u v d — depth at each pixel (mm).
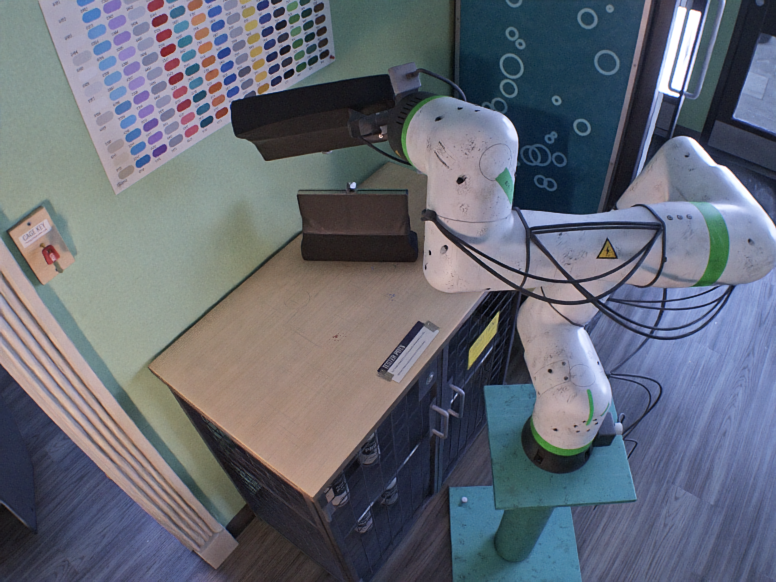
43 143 766
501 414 1221
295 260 1320
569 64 1393
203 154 1042
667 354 2167
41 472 1937
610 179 1540
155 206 1000
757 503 1713
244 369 1115
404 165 1680
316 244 1278
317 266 1302
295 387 1081
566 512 1758
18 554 1711
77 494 1877
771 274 2424
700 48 2767
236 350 1149
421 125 661
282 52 1088
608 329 2272
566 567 1636
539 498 1084
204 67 952
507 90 1564
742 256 710
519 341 2259
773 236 719
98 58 779
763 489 1744
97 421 1062
